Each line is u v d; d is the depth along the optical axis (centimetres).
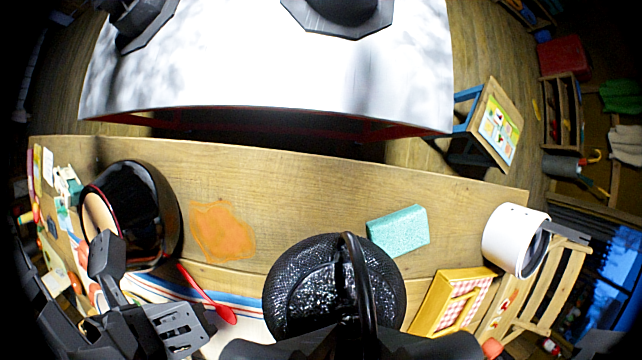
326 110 29.9
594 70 54.9
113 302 7.8
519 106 119.2
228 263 28.0
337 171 28.4
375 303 12.2
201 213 26.4
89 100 20.4
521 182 129.2
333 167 28.2
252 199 27.3
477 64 108.6
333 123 101.8
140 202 17.7
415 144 109.5
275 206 27.9
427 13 29.3
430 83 31.4
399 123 32.9
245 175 26.7
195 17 23.5
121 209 14.9
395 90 30.8
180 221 25.4
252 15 25.5
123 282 25.0
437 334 30.6
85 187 12.1
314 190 28.3
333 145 103.4
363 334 6.6
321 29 26.8
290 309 11.5
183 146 24.7
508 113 66.8
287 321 11.2
